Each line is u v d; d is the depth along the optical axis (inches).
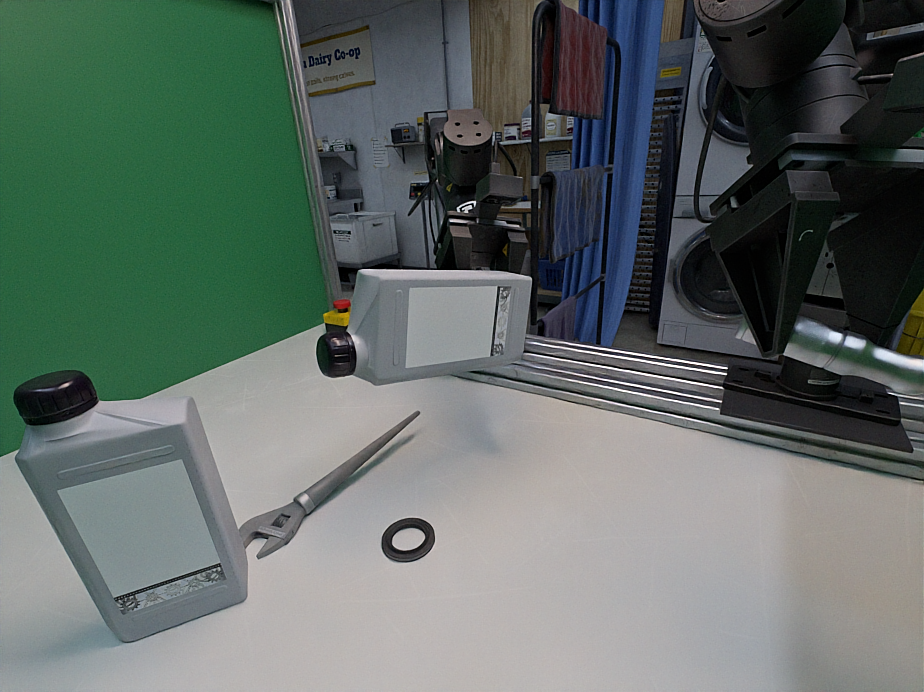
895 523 18.32
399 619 15.74
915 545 17.29
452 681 13.77
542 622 15.33
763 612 15.20
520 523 19.51
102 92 27.94
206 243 34.84
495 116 158.07
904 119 9.09
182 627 15.95
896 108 8.57
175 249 33.02
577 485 21.52
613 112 82.84
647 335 128.25
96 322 29.67
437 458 24.12
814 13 9.09
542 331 74.35
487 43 150.48
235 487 22.89
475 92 158.82
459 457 24.09
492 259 23.82
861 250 11.28
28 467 12.45
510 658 14.30
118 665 14.83
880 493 19.89
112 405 13.57
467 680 13.77
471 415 27.95
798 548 17.48
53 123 26.27
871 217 11.04
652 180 138.27
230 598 16.44
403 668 14.21
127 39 28.55
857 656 13.74
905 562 16.64
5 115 24.58
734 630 14.70
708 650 14.16
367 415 28.69
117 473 13.40
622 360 30.77
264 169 37.87
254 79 35.87
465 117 21.67
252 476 23.63
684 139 100.59
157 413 13.67
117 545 14.14
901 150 9.72
